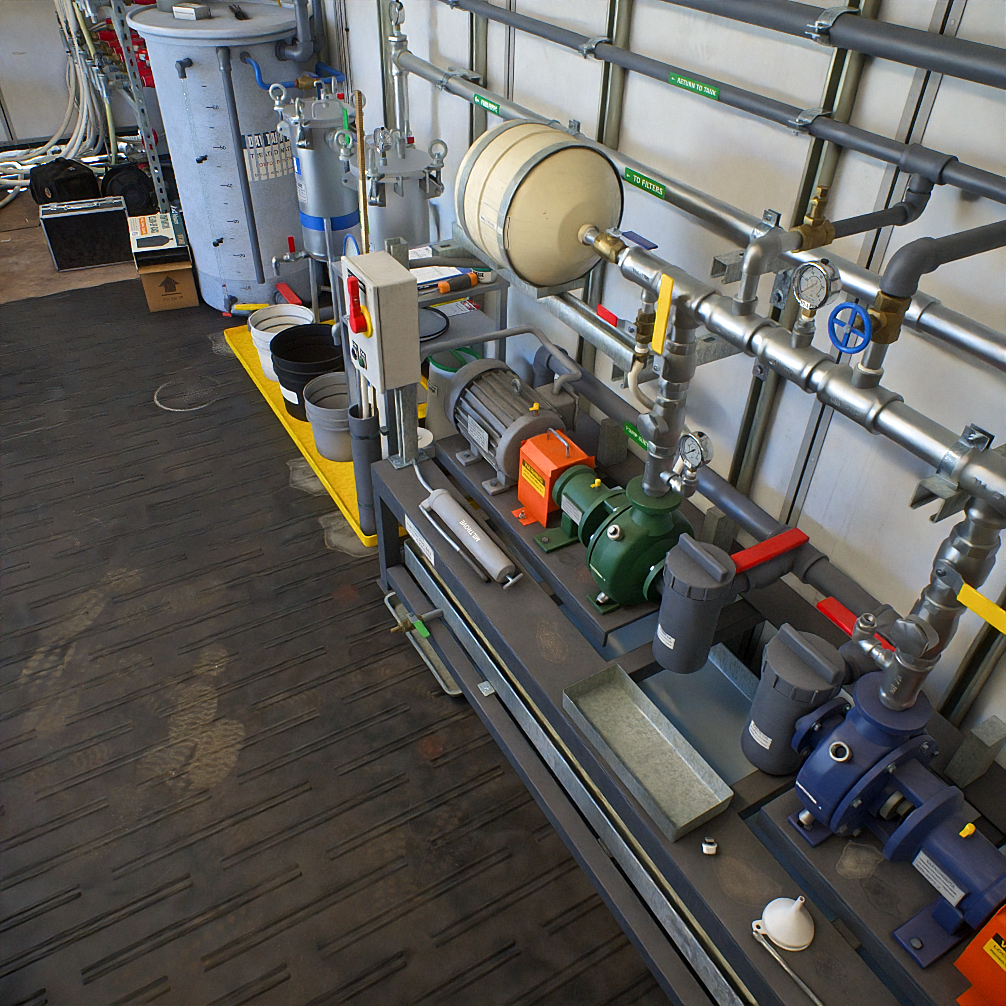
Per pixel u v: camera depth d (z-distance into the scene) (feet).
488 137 5.452
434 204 10.102
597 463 7.549
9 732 6.962
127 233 13.737
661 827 4.810
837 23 4.517
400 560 8.133
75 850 6.195
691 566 5.249
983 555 3.477
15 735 6.941
